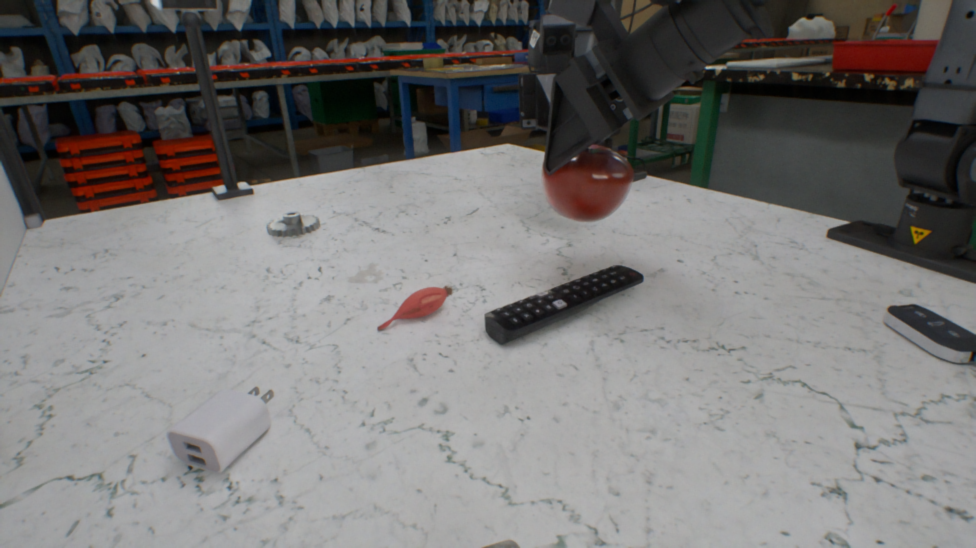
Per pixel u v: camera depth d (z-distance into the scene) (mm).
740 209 761
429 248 654
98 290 569
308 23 5997
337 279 577
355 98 5630
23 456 337
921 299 496
